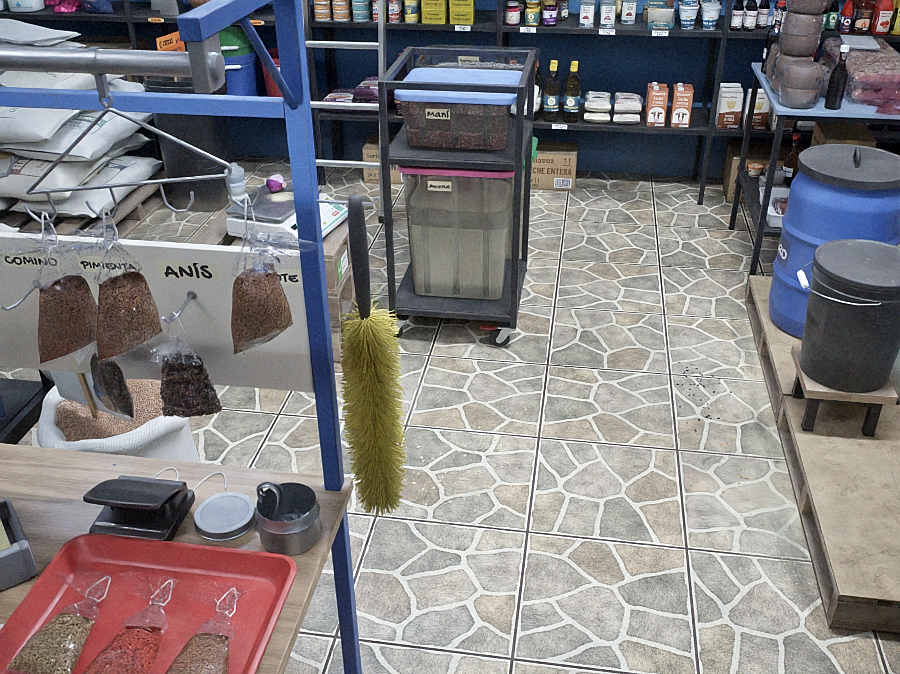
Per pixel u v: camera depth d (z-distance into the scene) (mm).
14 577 1141
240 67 4697
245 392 3192
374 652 2212
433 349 3432
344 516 1332
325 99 4703
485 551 2506
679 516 2622
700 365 3320
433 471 2807
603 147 4976
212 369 1226
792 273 3154
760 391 3171
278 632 1081
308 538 1189
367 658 2196
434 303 3417
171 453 1842
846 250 2629
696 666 2168
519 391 3183
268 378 1218
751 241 4245
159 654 1050
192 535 1225
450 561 2474
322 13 4449
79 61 779
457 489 2733
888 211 2927
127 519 1230
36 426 3028
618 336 3504
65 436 1791
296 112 1010
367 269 1112
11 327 1244
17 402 2248
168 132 4386
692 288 3842
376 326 1142
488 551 2506
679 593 2368
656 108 4430
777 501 2674
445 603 2345
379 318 1151
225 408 3109
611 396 3152
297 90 996
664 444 2915
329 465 1276
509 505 2669
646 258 4097
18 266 1187
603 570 2440
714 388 3189
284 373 1210
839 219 2955
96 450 1730
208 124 4370
